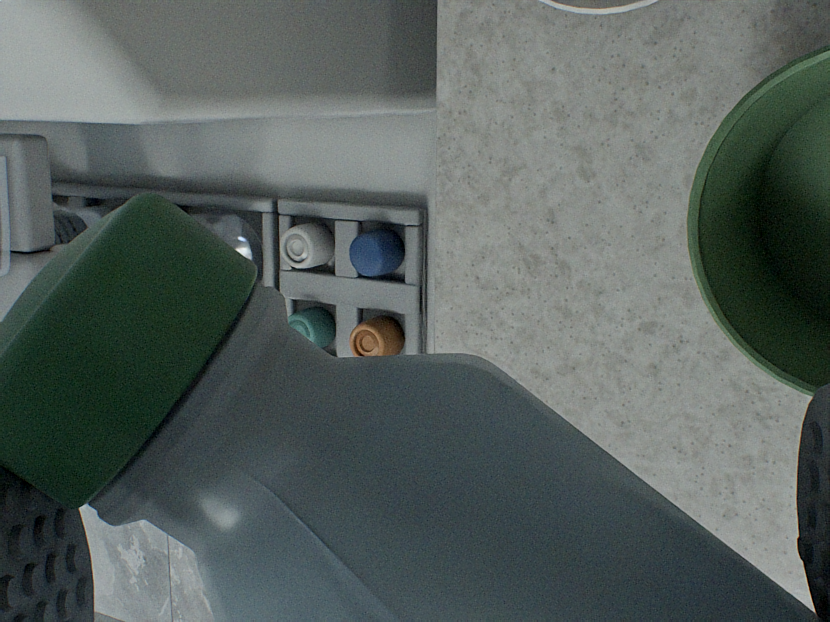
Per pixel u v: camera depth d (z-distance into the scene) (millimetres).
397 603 77
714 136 307
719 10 359
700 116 369
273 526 83
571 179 398
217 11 372
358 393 89
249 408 83
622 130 385
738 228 344
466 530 78
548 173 402
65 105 361
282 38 407
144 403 78
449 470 82
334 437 85
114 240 79
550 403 422
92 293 77
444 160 424
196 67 366
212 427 80
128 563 1929
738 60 359
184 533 87
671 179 379
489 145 412
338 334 579
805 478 94
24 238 443
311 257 560
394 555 79
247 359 82
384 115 504
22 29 323
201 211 624
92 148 659
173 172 629
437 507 80
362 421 86
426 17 506
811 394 308
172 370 79
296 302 596
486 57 406
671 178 379
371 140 555
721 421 388
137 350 78
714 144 307
